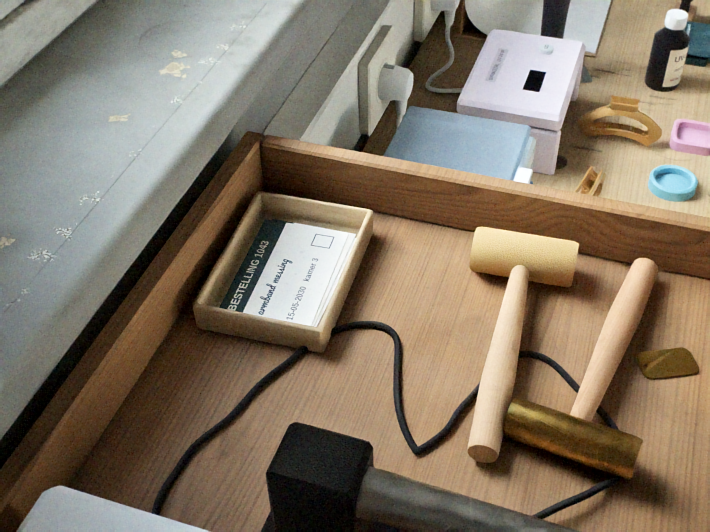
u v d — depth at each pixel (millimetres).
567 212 648
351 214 682
